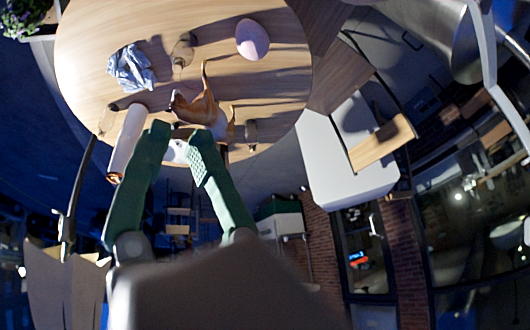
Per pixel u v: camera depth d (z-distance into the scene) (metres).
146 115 0.410
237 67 0.360
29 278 0.236
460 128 1.154
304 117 1.266
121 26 0.230
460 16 0.179
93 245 19.858
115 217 0.071
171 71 0.343
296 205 3.501
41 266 0.290
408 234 1.586
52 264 0.323
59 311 0.264
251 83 0.402
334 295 2.381
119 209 0.075
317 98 0.835
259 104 0.464
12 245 5.096
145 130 0.119
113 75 0.296
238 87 0.409
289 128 0.566
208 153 0.138
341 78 0.729
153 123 0.117
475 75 0.297
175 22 0.254
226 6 0.245
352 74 0.708
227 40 0.303
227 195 0.123
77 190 0.600
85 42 0.227
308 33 0.397
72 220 0.527
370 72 0.695
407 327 1.147
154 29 0.255
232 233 0.105
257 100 0.451
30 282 0.232
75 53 0.236
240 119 0.508
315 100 0.846
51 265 0.319
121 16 0.214
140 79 0.319
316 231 3.147
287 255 3.888
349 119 1.086
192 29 0.272
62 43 0.204
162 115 0.453
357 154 0.785
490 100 0.816
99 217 4.777
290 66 0.369
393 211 1.842
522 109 0.420
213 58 0.334
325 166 1.051
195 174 0.139
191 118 0.276
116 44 0.256
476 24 0.093
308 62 0.361
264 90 0.424
